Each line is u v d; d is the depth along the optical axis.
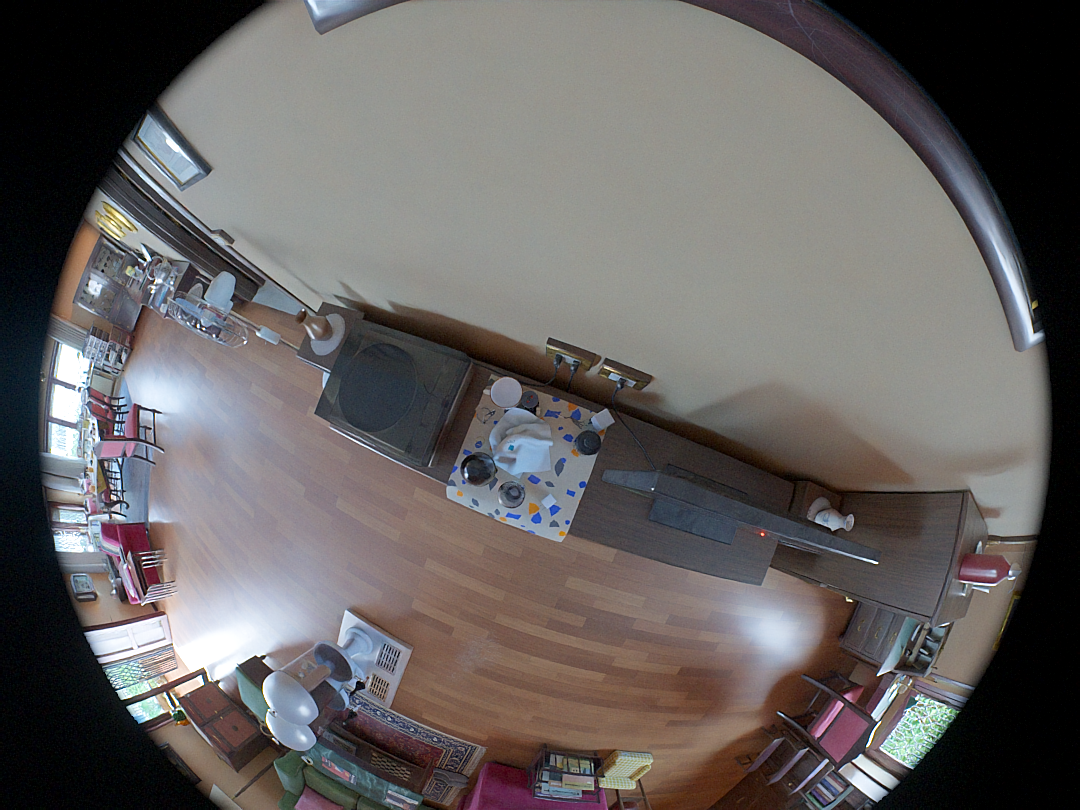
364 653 1.323
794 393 0.513
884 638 0.873
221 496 1.514
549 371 1.064
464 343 1.096
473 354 1.201
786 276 0.279
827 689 1.008
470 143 0.261
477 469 0.803
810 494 0.883
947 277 0.093
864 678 1.052
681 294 0.419
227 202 0.387
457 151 0.277
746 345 0.458
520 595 1.471
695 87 0.125
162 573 1.336
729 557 0.905
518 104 0.197
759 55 0.064
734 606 1.441
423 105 0.204
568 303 0.581
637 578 1.481
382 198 0.393
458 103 0.201
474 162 0.292
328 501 1.531
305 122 0.203
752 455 1.052
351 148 0.273
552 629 1.441
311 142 0.248
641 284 0.438
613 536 0.921
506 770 1.157
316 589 1.447
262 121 0.169
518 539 1.514
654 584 1.475
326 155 0.283
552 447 0.960
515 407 0.977
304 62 0.093
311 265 0.755
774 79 0.078
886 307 0.203
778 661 1.355
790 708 1.255
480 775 1.088
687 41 0.082
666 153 0.208
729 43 0.067
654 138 0.197
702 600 1.454
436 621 1.442
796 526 0.439
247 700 0.887
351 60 0.118
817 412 0.526
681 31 0.074
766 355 0.453
